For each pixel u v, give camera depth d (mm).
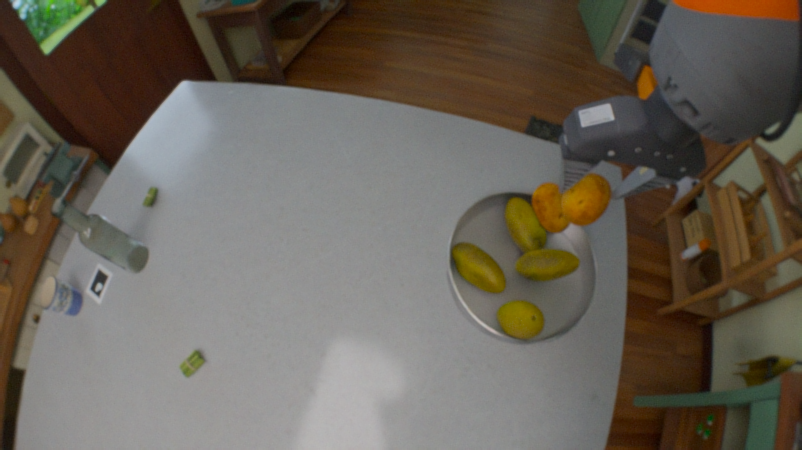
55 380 392
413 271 516
